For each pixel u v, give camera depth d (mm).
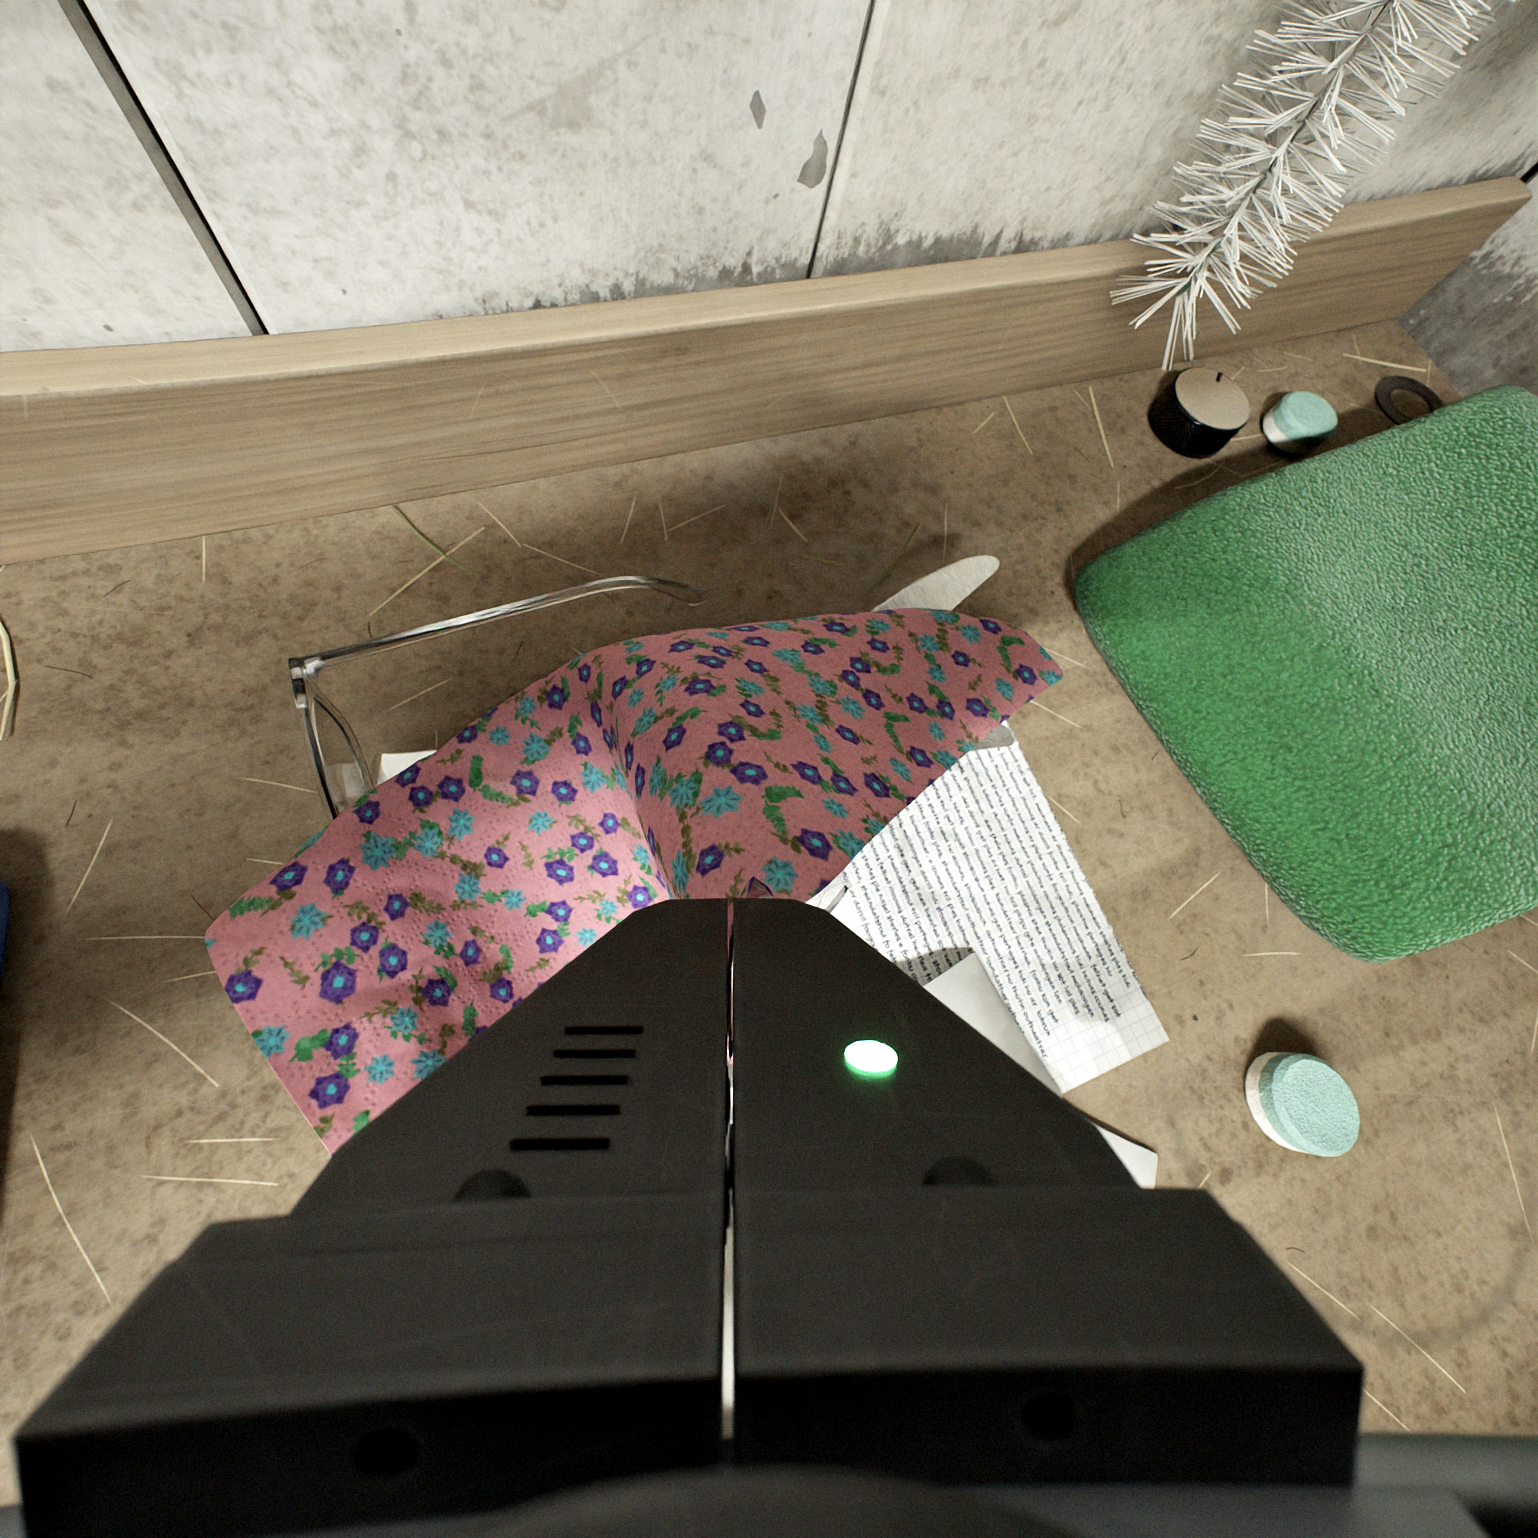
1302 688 293
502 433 289
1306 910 290
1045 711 324
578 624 299
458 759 224
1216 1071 278
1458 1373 255
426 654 283
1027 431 386
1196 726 304
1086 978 281
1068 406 398
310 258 230
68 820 242
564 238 252
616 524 320
